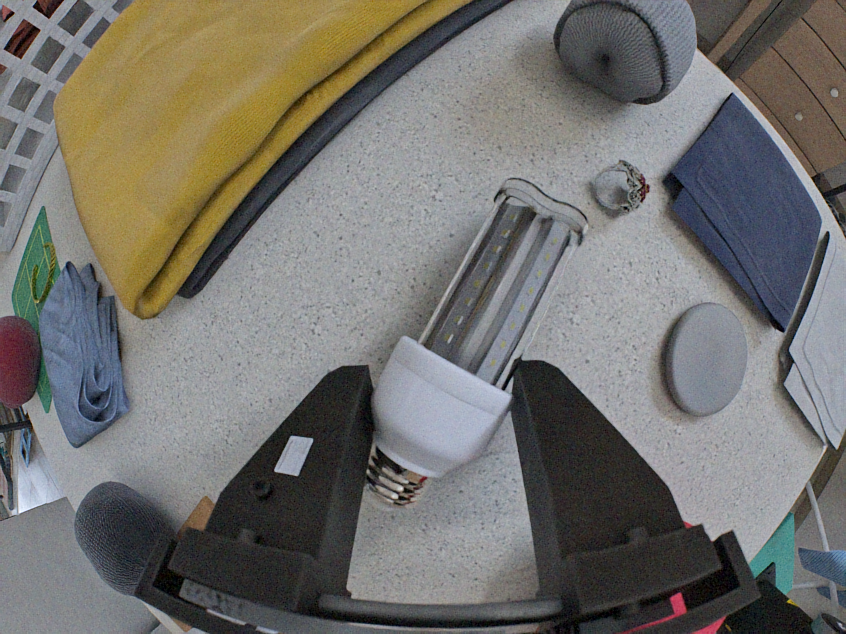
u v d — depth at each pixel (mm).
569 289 141
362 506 145
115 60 131
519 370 111
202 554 51
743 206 126
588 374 139
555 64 145
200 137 104
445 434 96
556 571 57
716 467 129
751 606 145
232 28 117
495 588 137
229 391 153
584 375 139
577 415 91
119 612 700
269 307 152
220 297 155
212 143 101
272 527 65
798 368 119
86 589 646
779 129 621
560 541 59
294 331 151
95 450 164
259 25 115
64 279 152
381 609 53
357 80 127
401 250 148
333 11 98
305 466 81
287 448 86
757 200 125
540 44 146
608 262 140
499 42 148
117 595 766
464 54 149
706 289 134
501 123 146
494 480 140
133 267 101
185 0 125
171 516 155
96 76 131
